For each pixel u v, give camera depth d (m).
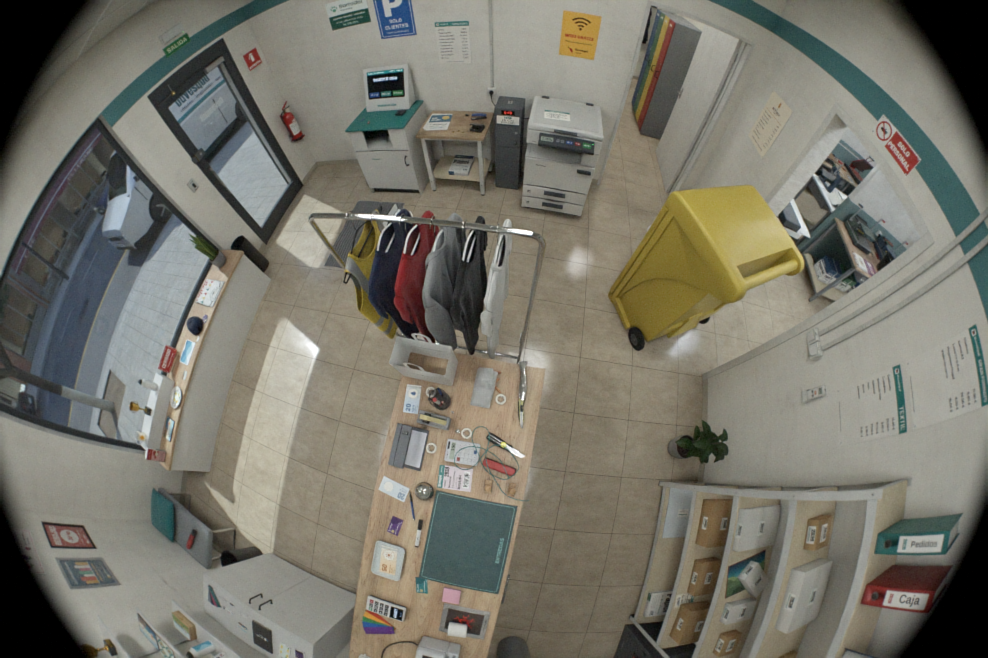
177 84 1.109
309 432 2.197
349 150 3.221
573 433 2.194
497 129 2.450
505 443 1.282
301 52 1.902
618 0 1.310
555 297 2.623
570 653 1.477
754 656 0.469
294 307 2.640
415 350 1.426
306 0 1.371
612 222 2.949
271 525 1.864
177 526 1.394
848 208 1.832
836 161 2.616
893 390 0.540
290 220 3.096
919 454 0.315
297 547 1.811
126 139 0.891
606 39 1.657
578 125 2.062
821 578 0.497
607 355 2.419
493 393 1.390
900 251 1.685
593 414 2.243
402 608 0.972
